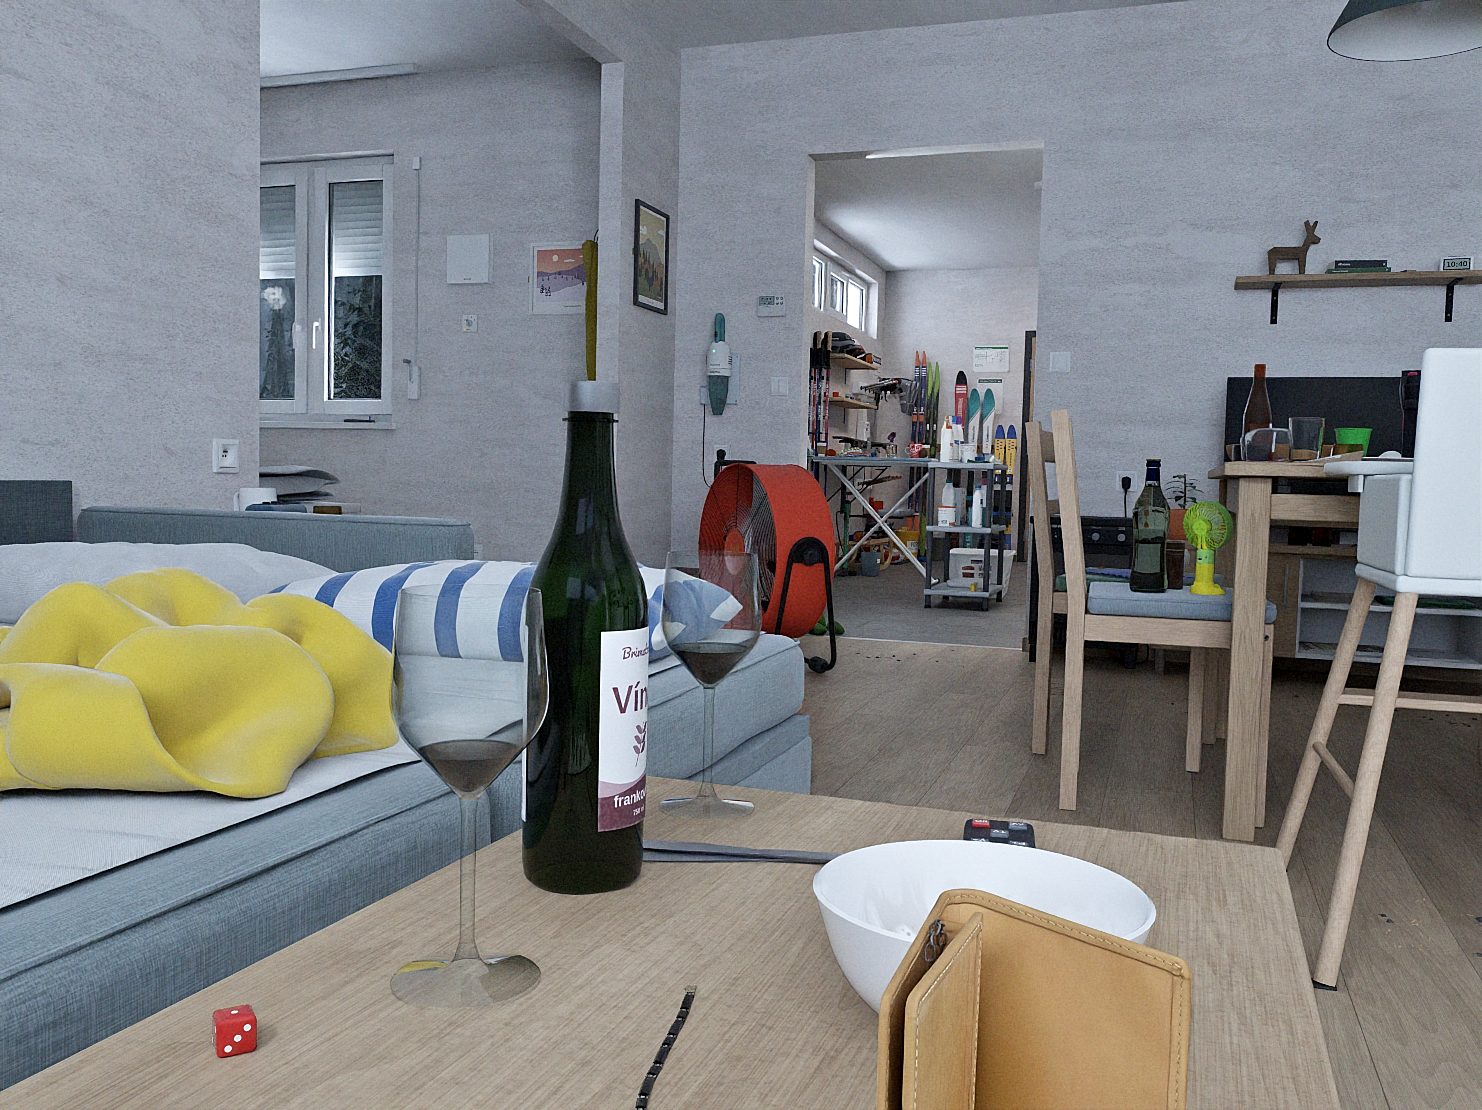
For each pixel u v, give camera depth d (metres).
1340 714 3.911
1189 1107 0.497
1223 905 0.739
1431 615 4.663
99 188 2.605
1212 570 2.732
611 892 0.735
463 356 5.975
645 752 0.753
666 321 5.514
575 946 0.650
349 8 5.158
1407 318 4.663
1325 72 4.714
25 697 0.880
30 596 1.812
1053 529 4.835
